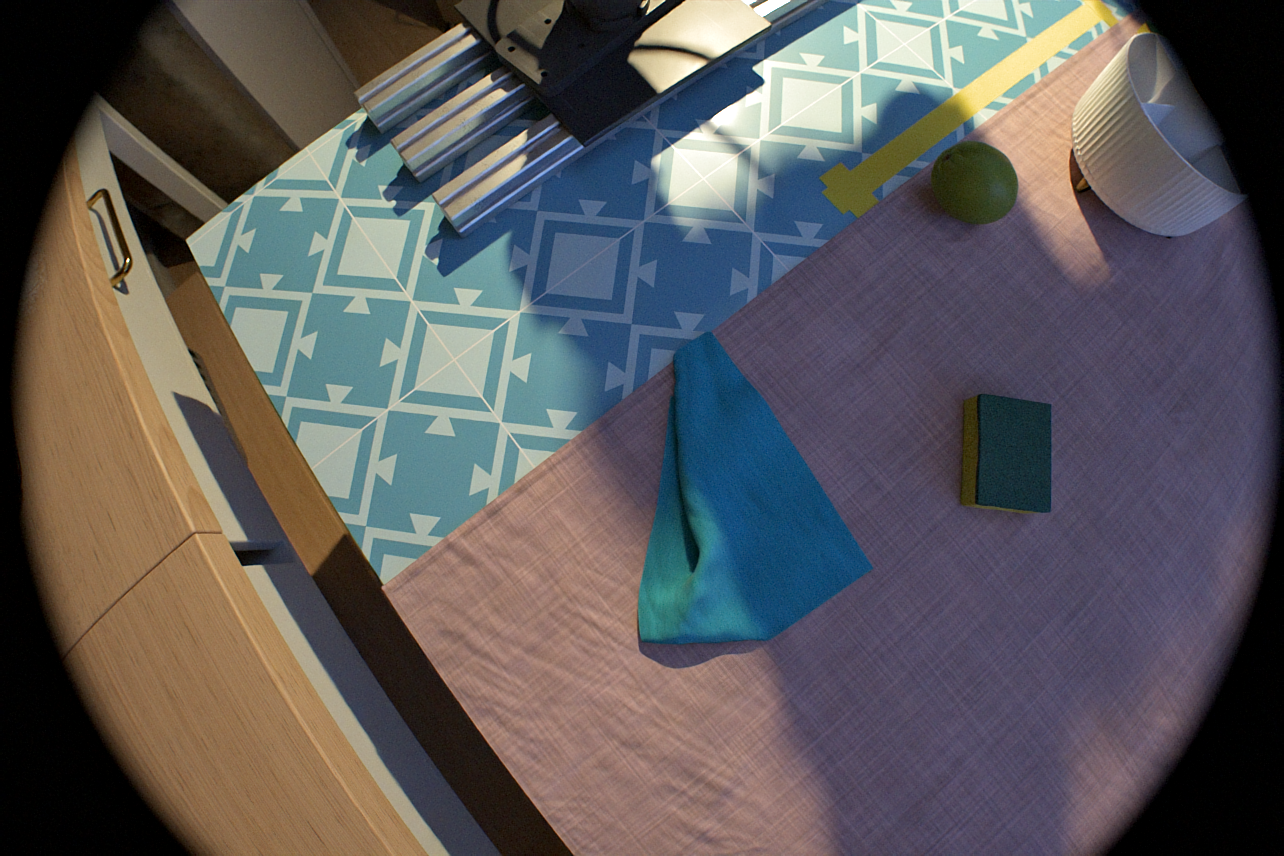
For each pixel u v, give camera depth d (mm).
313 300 430
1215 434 396
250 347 423
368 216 444
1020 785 347
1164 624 367
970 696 361
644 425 404
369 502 396
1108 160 390
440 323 424
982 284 424
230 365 1111
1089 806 340
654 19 439
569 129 419
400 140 424
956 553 382
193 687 366
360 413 410
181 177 926
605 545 387
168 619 376
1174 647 362
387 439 406
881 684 365
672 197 443
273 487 1057
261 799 350
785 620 374
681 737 360
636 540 387
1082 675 362
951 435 399
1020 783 347
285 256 439
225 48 877
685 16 439
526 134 423
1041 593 375
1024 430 375
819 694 364
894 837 343
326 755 359
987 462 371
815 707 363
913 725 359
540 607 379
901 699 362
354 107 1455
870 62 471
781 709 363
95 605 378
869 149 451
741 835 346
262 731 360
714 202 442
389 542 390
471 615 378
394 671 984
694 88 465
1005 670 364
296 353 421
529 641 374
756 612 373
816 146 452
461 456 403
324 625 517
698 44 432
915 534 385
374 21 1591
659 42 433
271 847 342
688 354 410
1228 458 391
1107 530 383
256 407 1091
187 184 946
